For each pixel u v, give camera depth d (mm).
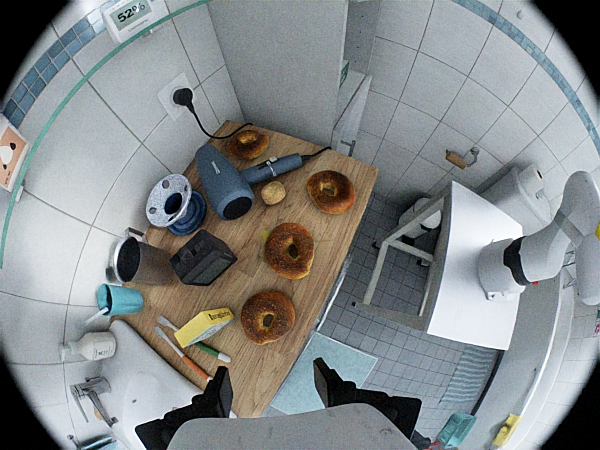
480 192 773
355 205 393
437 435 688
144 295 347
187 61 274
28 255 93
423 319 381
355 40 446
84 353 183
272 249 340
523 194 436
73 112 120
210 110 425
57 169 133
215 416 64
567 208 112
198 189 423
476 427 508
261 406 273
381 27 387
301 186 412
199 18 212
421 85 523
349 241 370
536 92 189
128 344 288
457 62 351
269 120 532
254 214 396
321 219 387
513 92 276
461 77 390
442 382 878
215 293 348
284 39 266
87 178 203
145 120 273
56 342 135
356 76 554
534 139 330
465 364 892
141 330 320
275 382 291
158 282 330
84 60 81
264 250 371
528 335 621
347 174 417
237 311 337
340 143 553
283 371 298
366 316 1092
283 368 300
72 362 170
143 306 339
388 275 1164
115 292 264
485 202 432
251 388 287
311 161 432
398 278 1153
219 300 344
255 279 355
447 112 555
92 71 76
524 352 575
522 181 438
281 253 341
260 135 437
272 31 253
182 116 356
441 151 741
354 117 593
